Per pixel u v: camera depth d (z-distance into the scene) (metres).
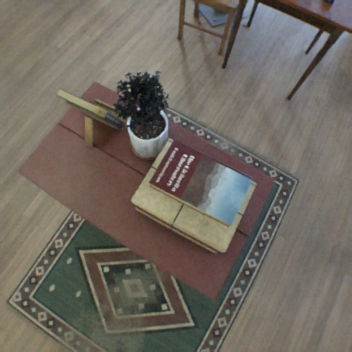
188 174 0.681
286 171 1.742
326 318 1.431
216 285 0.763
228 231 0.671
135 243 0.793
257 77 2.006
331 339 1.391
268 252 1.551
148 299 1.421
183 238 0.806
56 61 1.960
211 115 1.858
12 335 1.311
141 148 0.815
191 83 1.946
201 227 0.671
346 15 1.272
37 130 1.745
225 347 1.357
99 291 1.420
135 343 1.337
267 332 1.393
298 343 1.378
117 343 1.332
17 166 1.648
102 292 1.419
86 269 1.456
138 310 1.398
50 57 1.972
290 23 2.260
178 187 0.668
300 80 1.733
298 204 1.666
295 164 1.764
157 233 0.807
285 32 2.212
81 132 0.911
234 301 1.440
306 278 1.507
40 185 0.837
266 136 1.826
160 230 0.811
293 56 2.115
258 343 1.371
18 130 1.738
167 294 1.436
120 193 0.844
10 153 1.676
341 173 1.762
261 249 1.550
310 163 1.774
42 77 1.901
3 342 1.296
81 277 1.439
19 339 1.307
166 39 2.092
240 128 1.835
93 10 2.177
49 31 2.069
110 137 0.910
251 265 1.515
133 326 1.367
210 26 2.175
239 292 1.459
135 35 2.091
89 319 1.365
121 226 0.808
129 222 0.814
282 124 1.869
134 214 0.823
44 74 1.912
